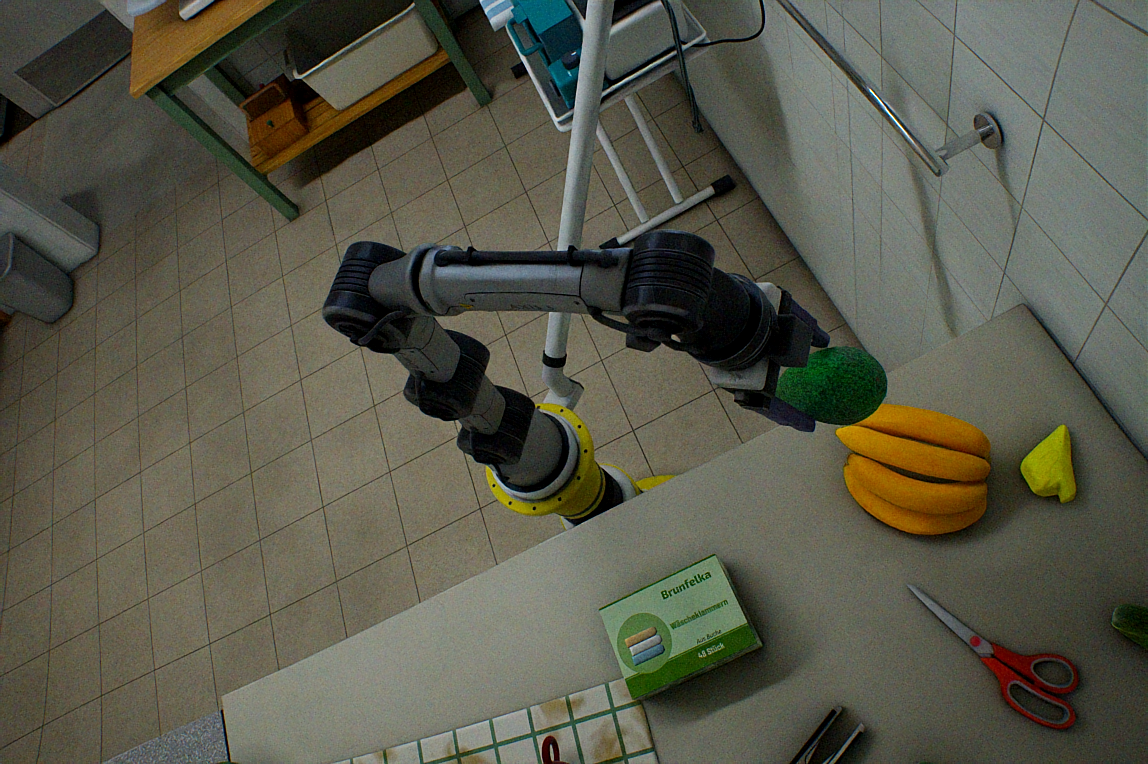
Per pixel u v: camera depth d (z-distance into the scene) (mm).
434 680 995
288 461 2422
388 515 2198
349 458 2338
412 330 683
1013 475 846
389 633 1048
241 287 2873
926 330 1368
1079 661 745
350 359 2512
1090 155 651
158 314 2999
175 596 2362
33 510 2805
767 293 551
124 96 3967
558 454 1048
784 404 601
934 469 804
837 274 1787
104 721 2259
